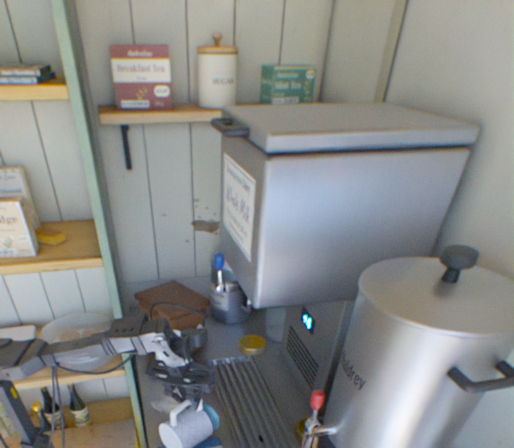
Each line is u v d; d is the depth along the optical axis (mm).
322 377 938
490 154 628
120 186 1136
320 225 659
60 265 958
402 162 618
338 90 1002
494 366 501
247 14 945
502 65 588
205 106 963
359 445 636
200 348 1222
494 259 650
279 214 632
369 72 878
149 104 931
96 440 1212
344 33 943
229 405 1007
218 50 885
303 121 622
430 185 653
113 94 993
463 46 645
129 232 1227
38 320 1357
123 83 901
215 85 928
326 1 960
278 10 952
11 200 896
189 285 1401
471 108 648
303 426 959
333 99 1030
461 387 472
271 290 724
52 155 1049
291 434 936
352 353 578
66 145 1041
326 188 620
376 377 548
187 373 789
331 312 845
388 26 801
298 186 609
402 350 500
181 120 929
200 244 1300
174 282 1192
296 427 961
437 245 764
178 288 1164
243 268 771
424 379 509
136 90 911
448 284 508
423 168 631
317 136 568
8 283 1252
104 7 887
